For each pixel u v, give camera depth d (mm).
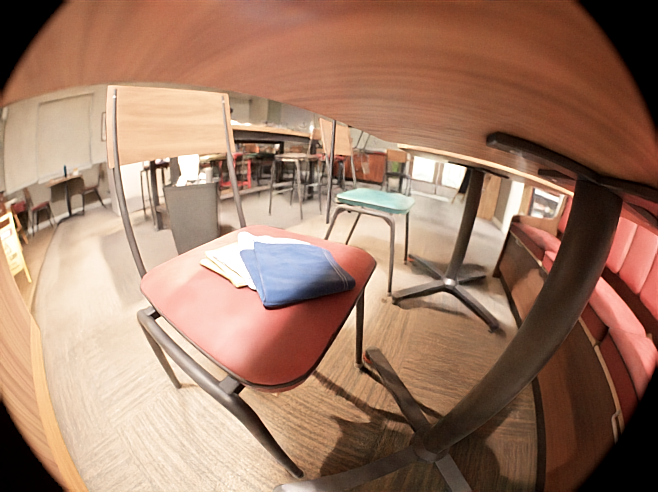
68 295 683
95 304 716
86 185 2395
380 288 1154
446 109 134
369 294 1100
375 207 1008
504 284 1144
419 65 73
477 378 578
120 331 634
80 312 623
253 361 207
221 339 228
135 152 320
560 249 152
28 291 501
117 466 166
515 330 774
